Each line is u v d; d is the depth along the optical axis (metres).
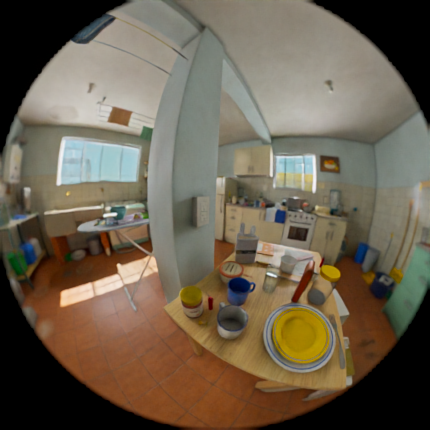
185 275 0.413
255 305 0.292
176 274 0.391
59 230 0.559
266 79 0.671
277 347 0.120
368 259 0.705
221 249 2.068
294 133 1.660
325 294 0.253
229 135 2.212
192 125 0.353
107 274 0.885
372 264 0.612
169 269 0.424
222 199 2.260
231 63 0.513
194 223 0.417
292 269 0.450
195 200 0.402
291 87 0.676
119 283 0.841
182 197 0.373
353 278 0.734
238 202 2.247
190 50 0.247
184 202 0.383
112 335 0.269
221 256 1.821
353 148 1.059
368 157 0.869
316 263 0.472
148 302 0.748
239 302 0.289
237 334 0.168
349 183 1.245
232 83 0.709
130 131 1.605
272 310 0.259
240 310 0.228
